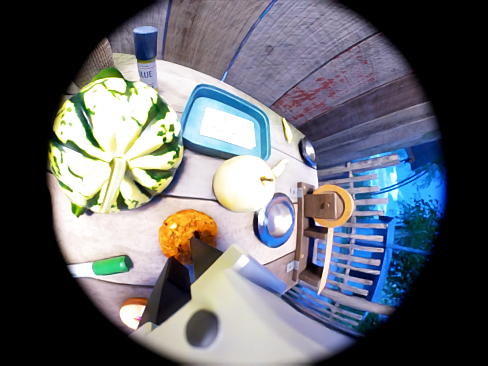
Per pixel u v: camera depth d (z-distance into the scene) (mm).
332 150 475
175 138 75
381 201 371
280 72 173
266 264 186
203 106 162
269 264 188
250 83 209
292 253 233
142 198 69
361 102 180
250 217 182
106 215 68
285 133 285
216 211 151
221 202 118
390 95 111
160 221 107
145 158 57
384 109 159
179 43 100
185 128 141
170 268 51
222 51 132
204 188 148
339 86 166
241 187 97
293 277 218
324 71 145
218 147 167
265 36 102
